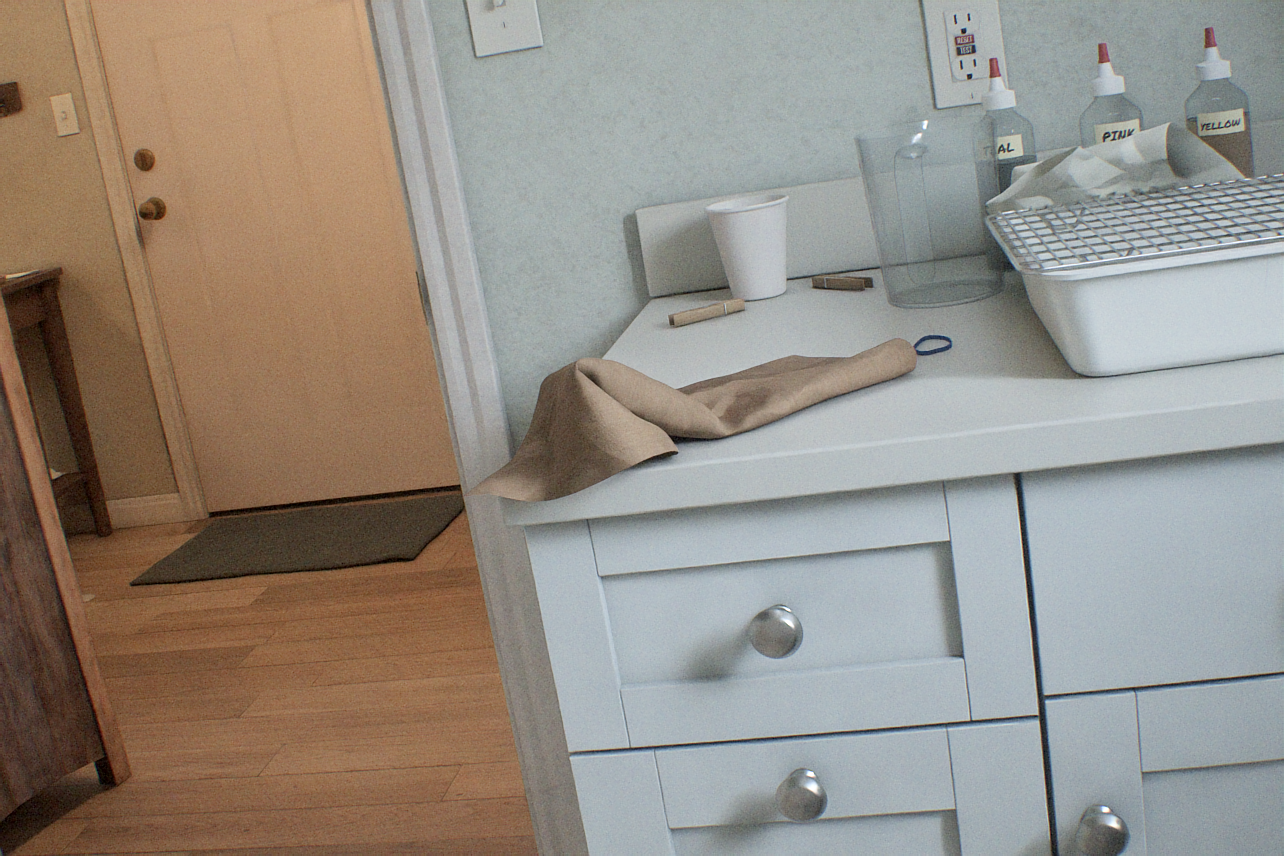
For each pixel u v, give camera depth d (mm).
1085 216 1135
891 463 930
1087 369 977
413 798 2543
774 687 1005
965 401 981
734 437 991
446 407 1633
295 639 3377
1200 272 939
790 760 1017
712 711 1017
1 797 2534
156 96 4182
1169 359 965
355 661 3190
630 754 1037
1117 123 1305
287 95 4123
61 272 4334
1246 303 944
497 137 1546
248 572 3884
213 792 2683
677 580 1005
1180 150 1183
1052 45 1429
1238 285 940
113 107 4212
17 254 4382
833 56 1468
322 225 4201
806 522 971
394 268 4198
